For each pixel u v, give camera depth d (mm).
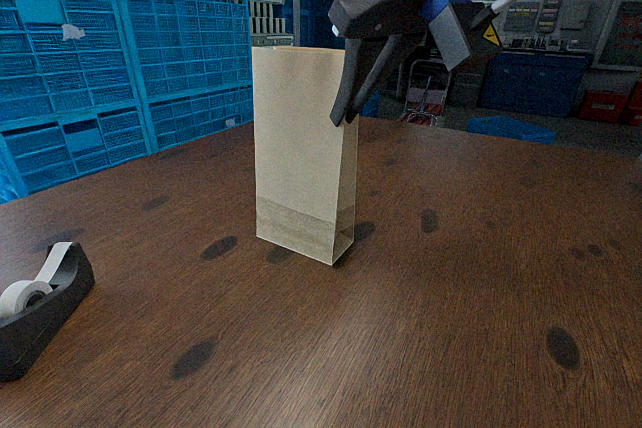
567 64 4766
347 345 382
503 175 850
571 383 347
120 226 586
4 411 304
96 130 1098
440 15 239
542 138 2893
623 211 695
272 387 335
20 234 555
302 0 2765
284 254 530
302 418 309
